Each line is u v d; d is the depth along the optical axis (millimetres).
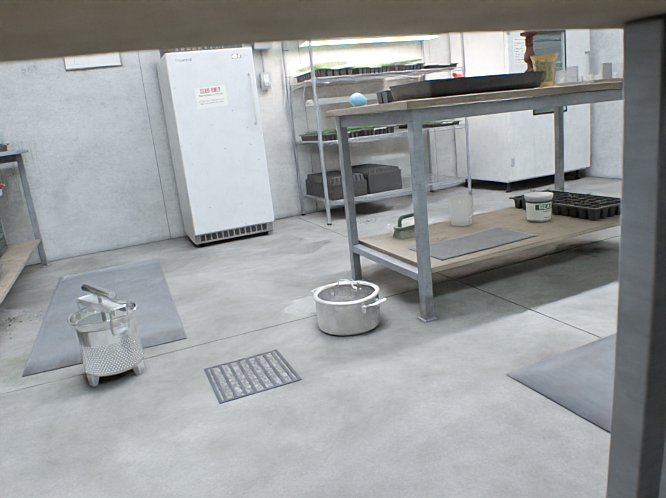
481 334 1790
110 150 3717
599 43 4321
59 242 3700
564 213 2467
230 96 3398
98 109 3633
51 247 3685
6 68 3362
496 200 4069
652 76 400
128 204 3836
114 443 1379
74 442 1401
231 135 3449
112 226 3822
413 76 4539
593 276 2207
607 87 2059
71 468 1286
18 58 280
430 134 4717
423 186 1832
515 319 1876
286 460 1239
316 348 1830
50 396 1678
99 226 3786
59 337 2182
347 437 1303
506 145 4209
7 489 1222
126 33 255
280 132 4178
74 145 3618
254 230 3691
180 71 3248
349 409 1428
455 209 3900
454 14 310
